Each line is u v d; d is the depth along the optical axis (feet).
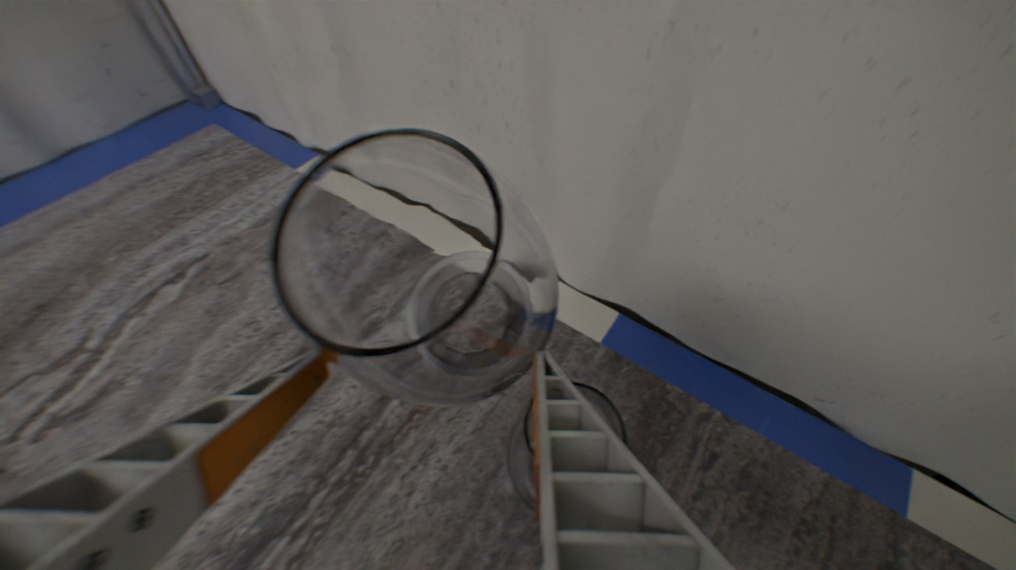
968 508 1.108
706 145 0.968
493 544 1.067
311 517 1.110
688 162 1.022
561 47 1.031
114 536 0.244
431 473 1.174
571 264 1.500
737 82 0.848
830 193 0.858
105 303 1.552
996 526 1.082
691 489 1.140
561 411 0.359
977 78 0.641
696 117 0.942
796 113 0.813
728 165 0.961
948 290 0.860
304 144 2.152
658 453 1.199
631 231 1.258
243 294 1.569
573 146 1.190
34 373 1.379
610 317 1.491
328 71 1.629
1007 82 0.626
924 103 0.692
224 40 1.956
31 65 1.917
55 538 0.242
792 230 0.953
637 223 1.227
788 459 1.184
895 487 1.141
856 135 0.770
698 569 0.217
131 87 2.246
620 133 1.051
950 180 0.739
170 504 0.282
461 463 1.189
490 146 1.399
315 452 1.213
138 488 0.264
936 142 0.716
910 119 0.714
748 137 0.897
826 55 0.732
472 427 1.251
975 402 0.950
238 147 2.153
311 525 1.099
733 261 1.103
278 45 1.756
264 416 0.376
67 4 1.928
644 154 1.060
